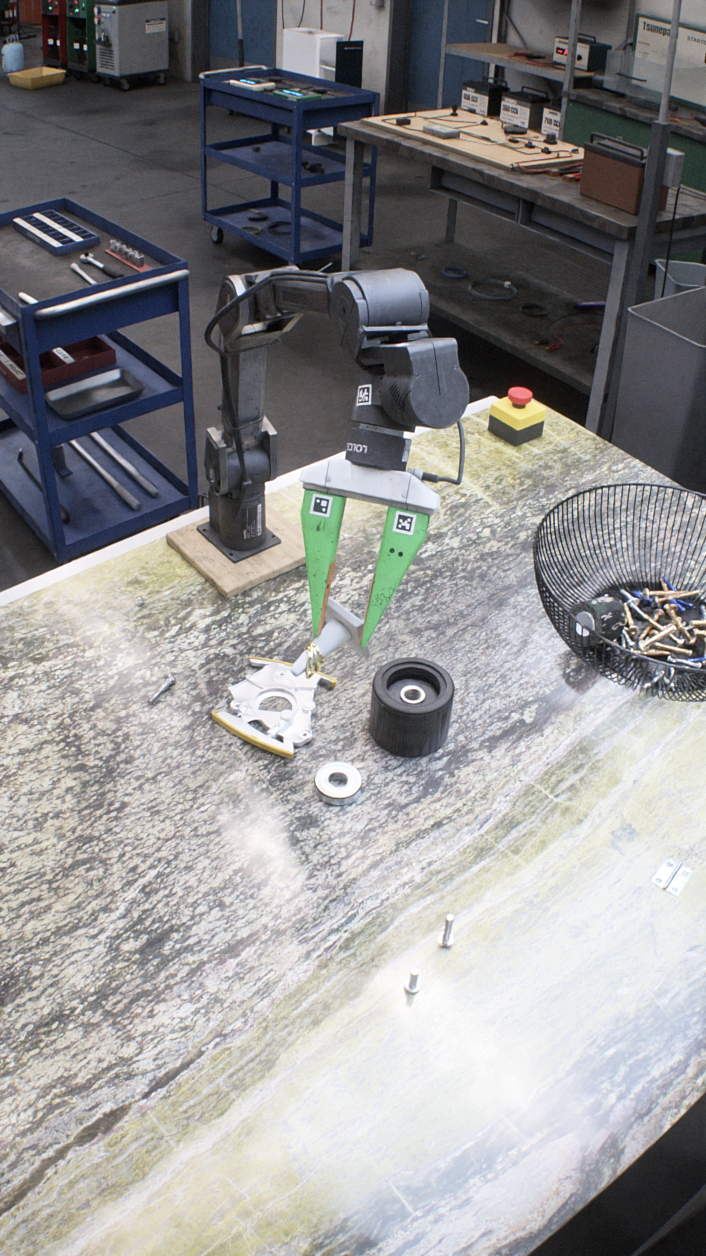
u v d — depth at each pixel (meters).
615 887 1.001
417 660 1.148
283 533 1.421
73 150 6.341
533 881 1.006
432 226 5.096
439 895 0.990
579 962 0.930
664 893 0.995
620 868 1.020
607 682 1.238
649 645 1.258
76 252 2.472
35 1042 0.831
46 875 0.979
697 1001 0.893
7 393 2.563
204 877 0.993
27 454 2.960
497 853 1.033
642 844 1.045
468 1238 0.710
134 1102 0.795
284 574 1.374
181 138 6.539
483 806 1.081
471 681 1.230
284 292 0.983
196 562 1.364
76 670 1.212
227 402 1.203
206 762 1.112
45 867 0.986
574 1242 1.424
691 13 4.392
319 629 0.927
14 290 2.274
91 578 1.350
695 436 2.864
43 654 1.231
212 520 1.410
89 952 0.913
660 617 1.330
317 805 1.074
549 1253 1.409
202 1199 0.728
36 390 2.241
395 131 3.412
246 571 1.353
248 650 1.255
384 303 0.838
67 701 1.171
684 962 0.928
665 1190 1.494
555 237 3.092
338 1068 0.837
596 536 1.475
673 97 4.618
